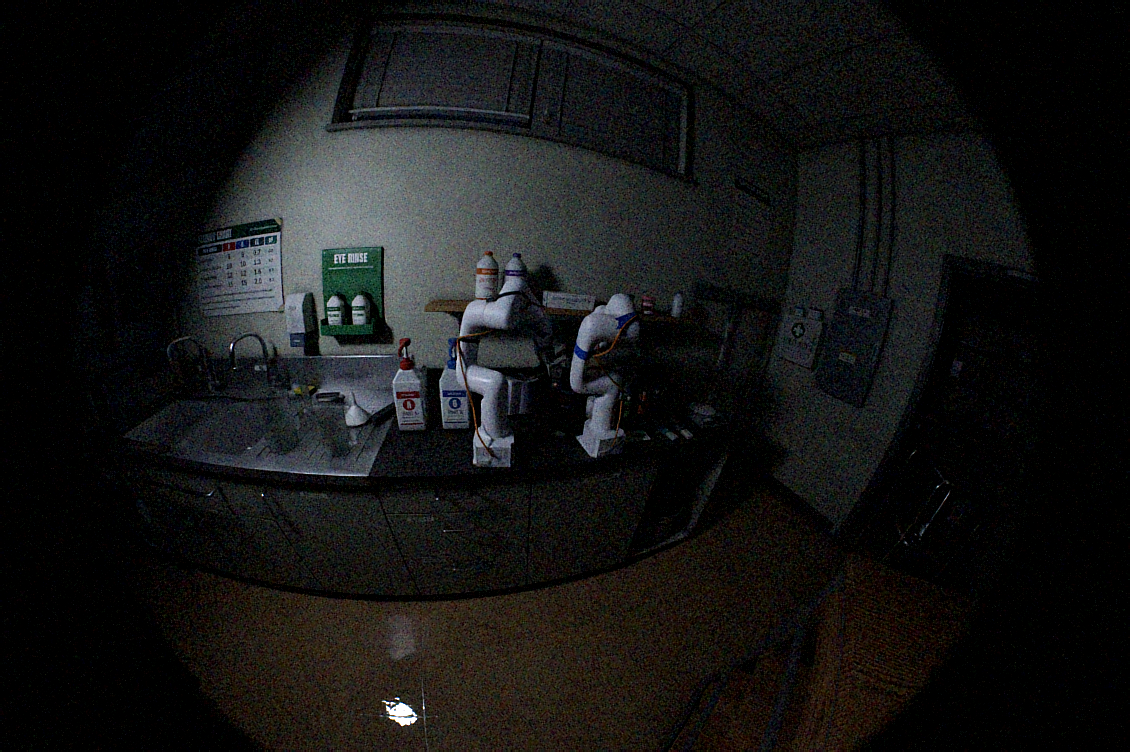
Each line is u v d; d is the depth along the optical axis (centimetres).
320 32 46.9
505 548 93.1
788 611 87.5
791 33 48.4
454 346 88.4
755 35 59.7
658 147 124.1
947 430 79.7
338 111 70.0
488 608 100.9
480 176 103.3
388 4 52.0
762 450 205.7
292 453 65.0
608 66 99.3
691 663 74.3
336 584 77.2
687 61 95.6
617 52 91.8
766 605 94.9
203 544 50.2
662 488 150.7
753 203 147.8
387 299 109.1
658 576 123.3
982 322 100.1
